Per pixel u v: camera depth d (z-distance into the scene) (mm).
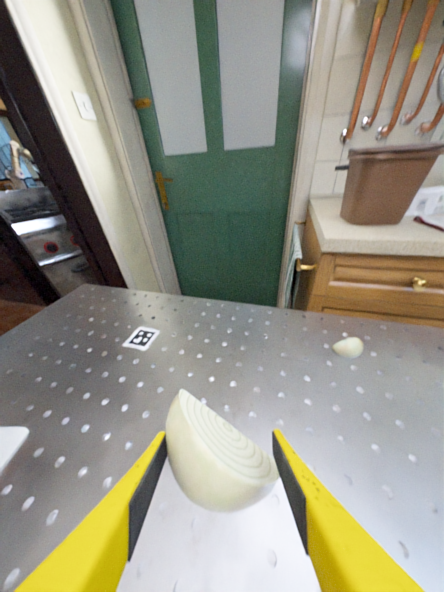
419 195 580
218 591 219
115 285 1267
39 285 1841
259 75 899
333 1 621
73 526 266
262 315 587
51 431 365
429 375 404
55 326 609
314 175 901
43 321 633
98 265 1199
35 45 685
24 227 1191
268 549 240
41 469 319
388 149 441
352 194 546
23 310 1919
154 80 1005
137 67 981
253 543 245
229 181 1174
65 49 788
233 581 224
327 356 457
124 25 907
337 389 393
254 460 99
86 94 885
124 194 1152
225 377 430
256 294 1611
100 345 532
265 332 531
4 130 4862
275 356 466
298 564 230
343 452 311
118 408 391
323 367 434
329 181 899
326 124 793
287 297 821
